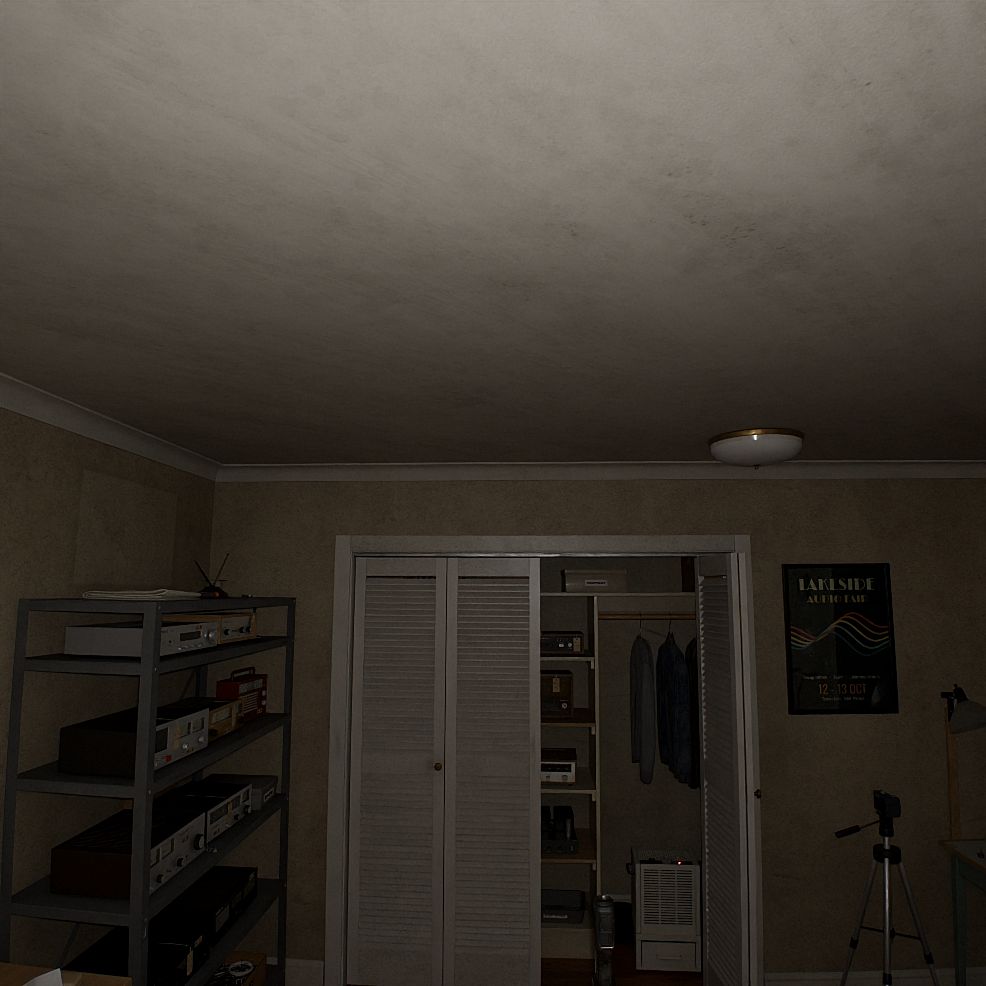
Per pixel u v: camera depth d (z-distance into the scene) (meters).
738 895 2.565
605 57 0.730
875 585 3.033
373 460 3.127
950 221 1.043
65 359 1.723
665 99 0.795
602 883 3.649
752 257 1.184
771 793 2.931
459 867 3.007
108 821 2.155
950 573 3.028
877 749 2.930
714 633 2.954
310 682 3.126
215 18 0.672
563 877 3.667
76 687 2.240
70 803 2.184
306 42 0.708
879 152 0.880
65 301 1.366
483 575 3.203
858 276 1.246
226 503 3.283
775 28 0.682
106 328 1.517
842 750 2.940
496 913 2.967
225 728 2.513
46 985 1.517
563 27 0.689
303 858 3.005
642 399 2.099
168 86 0.768
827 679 2.983
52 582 2.134
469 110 0.819
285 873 2.906
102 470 2.406
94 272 1.240
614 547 3.123
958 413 2.217
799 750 2.951
